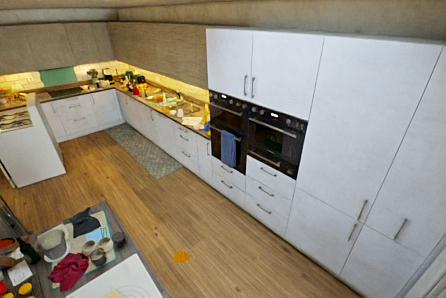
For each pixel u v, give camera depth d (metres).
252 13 2.395
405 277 1.568
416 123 1.214
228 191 2.905
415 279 1.519
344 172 1.634
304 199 2.010
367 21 1.690
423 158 1.247
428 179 1.264
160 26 3.062
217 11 2.737
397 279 1.619
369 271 1.774
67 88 4.596
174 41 2.950
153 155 4.037
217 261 2.306
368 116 1.381
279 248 2.436
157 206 2.970
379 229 1.589
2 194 3.137
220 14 2.720
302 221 2.126
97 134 4.747
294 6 2.048
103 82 4.672
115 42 4.405
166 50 3.168
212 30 2.088
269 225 2.636
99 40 4.384
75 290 1.216
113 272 1.306
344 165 1.614
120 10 4.608
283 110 1.834
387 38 1.320
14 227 2.336
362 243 1.731
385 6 1.580
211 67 2.285
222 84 2.257
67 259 1.369
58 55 4.024
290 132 1.859
